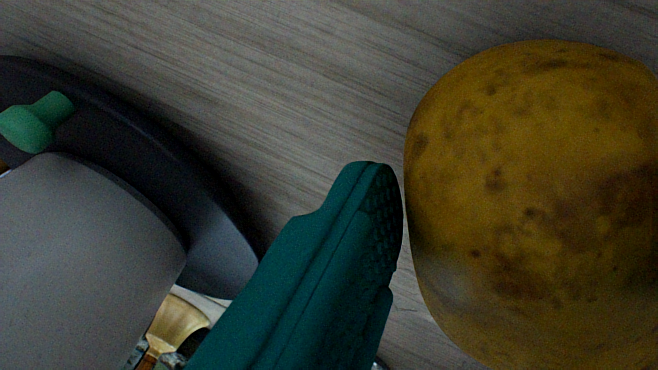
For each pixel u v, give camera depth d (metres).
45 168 0.210
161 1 0.143
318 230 0.072
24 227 0.184
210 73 0.161
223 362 0.052
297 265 0.065
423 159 0.078
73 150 0.220
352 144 0.158
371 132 0.149
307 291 0.060
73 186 0.204
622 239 0.059
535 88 0.065
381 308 0.082
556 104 0.062
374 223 0.082
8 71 0.182
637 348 0.074
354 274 0.074
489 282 0.069
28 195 0.195
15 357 0.162
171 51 0.161
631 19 0.089
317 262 0.066
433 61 0.117
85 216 0.199
